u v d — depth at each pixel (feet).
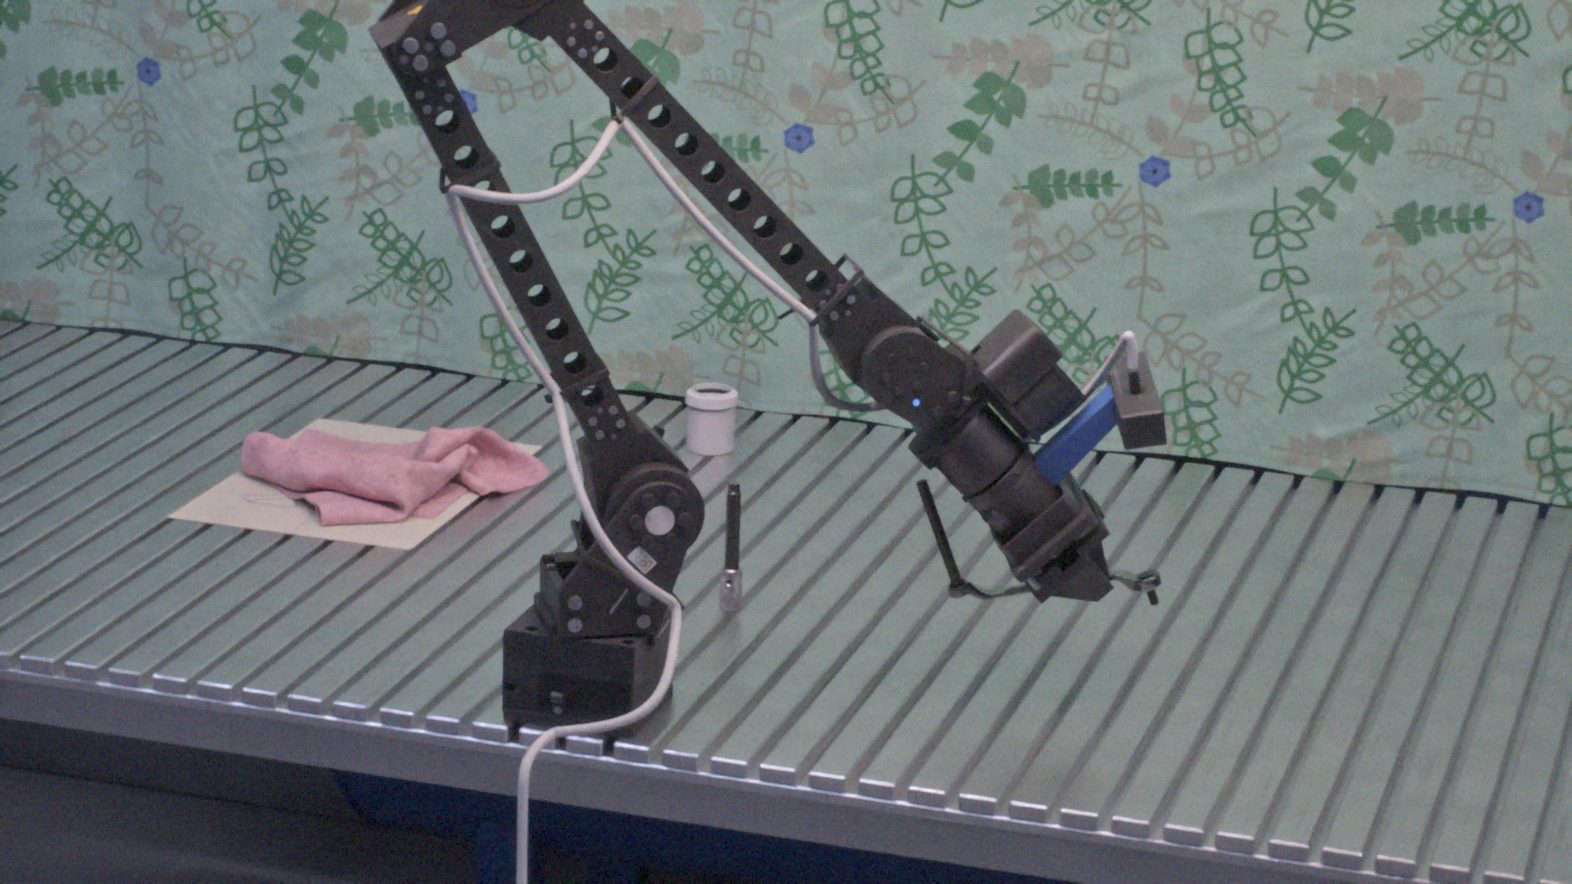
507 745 8.193
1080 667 8.677
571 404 8.024
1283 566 9.447
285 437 10.221
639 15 10.457
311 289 10.985
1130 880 7.872
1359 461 10.152
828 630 8.863
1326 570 9.428
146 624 8.736
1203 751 8.191
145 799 14.274
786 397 10.609
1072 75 10.098
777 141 10.396
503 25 7.652
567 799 8.223
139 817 14.103
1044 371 8.243
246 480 9.831
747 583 9.173
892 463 10.186
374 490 9.559
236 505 9.624
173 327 11.166
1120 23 10.019
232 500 9.663
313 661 8.537
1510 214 9.891
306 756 8.393
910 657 8.702
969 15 10.149
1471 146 9.855
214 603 8.894
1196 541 9.619
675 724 8.256
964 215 10.318
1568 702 8.567
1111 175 10.144
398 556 9.285
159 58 10.933
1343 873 7.687
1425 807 7.919
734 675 8.545
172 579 9.064
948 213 10.317
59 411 10.385
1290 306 10.116
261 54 10.852
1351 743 8.274
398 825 12.253
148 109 10.999
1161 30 10.013
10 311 11.301
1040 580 8.323
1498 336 9.996
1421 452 10.121
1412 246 9.955
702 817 8.135
